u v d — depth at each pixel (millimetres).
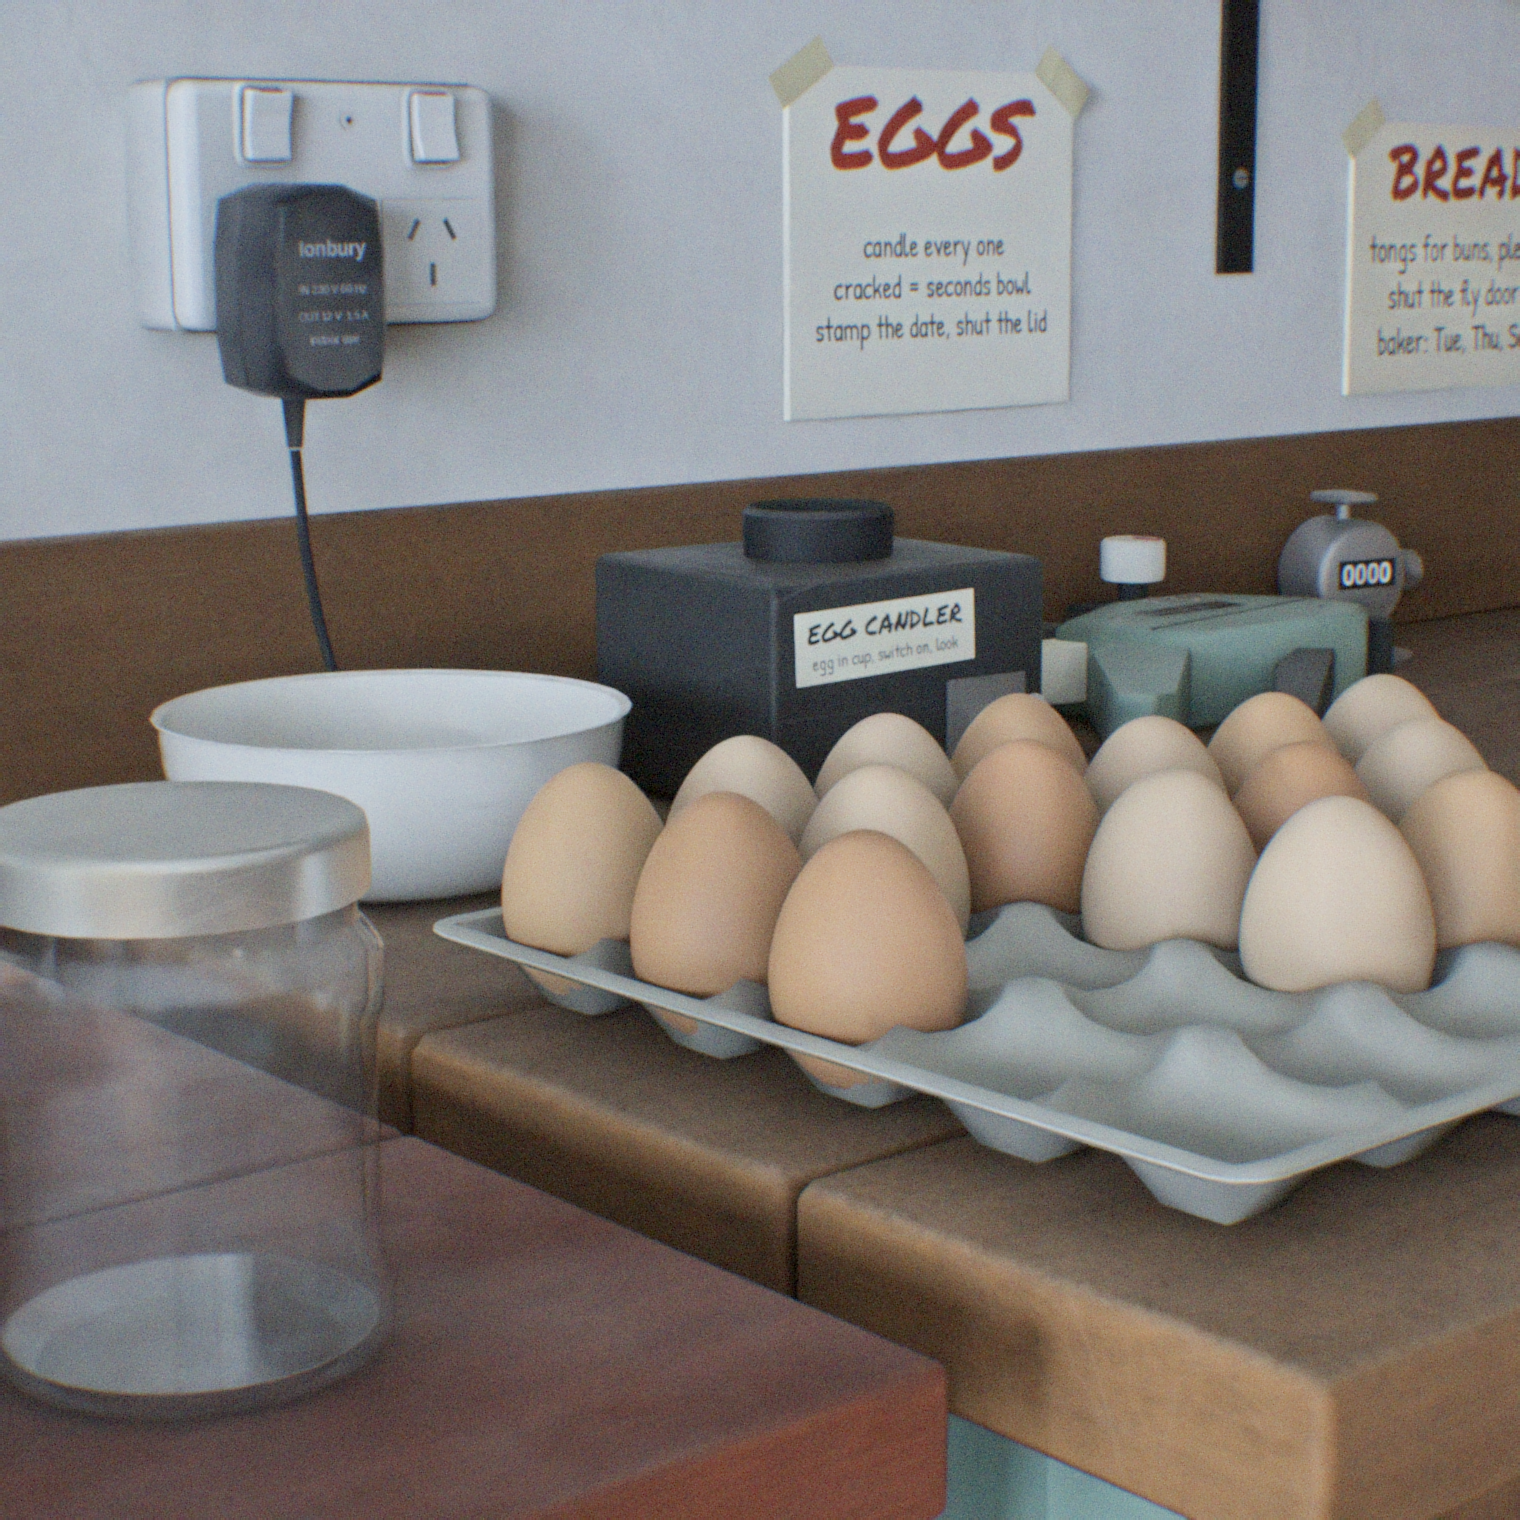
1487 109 1328
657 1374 469
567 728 862
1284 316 1255
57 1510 421
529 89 984
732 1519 446
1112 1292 504
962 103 1109
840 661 874
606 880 652
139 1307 499
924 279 1109
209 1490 427
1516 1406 500
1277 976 616
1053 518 1152
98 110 882
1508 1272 512
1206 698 1046
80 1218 544
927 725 899
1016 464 1134
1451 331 1327
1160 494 1191
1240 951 630
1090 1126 524
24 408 880
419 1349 480
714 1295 504
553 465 1012
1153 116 1185
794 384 1073
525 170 987
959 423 1137
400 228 916
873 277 1091
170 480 916
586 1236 533
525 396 1000
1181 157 1199
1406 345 1307
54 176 876
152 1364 474
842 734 880
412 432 972
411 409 971
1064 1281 511
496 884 787
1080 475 1158
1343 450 1264
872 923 582
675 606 899
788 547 905
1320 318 1271
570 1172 621
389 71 947
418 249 921
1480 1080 564
